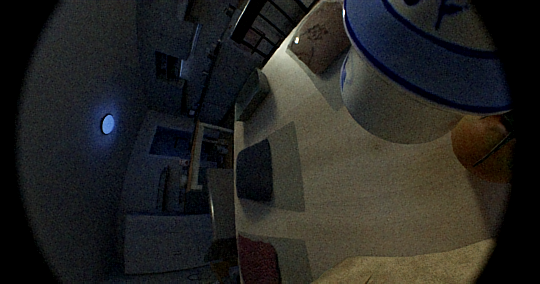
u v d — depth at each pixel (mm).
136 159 2344
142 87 2192
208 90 2545
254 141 341
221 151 1986
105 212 1230
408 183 77
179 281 1310
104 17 527
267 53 1922
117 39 896
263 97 324
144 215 1702
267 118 305
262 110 334
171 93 2628
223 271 1566
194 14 1461
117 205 1655
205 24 1668
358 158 123
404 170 82
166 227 1862
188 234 2049
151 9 1016
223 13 1558
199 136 1701
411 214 68
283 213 203
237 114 418
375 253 82
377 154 107
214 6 1421
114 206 1540
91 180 970
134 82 1784
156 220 1803
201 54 2197
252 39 1605
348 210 120
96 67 753
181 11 1146
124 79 1427
